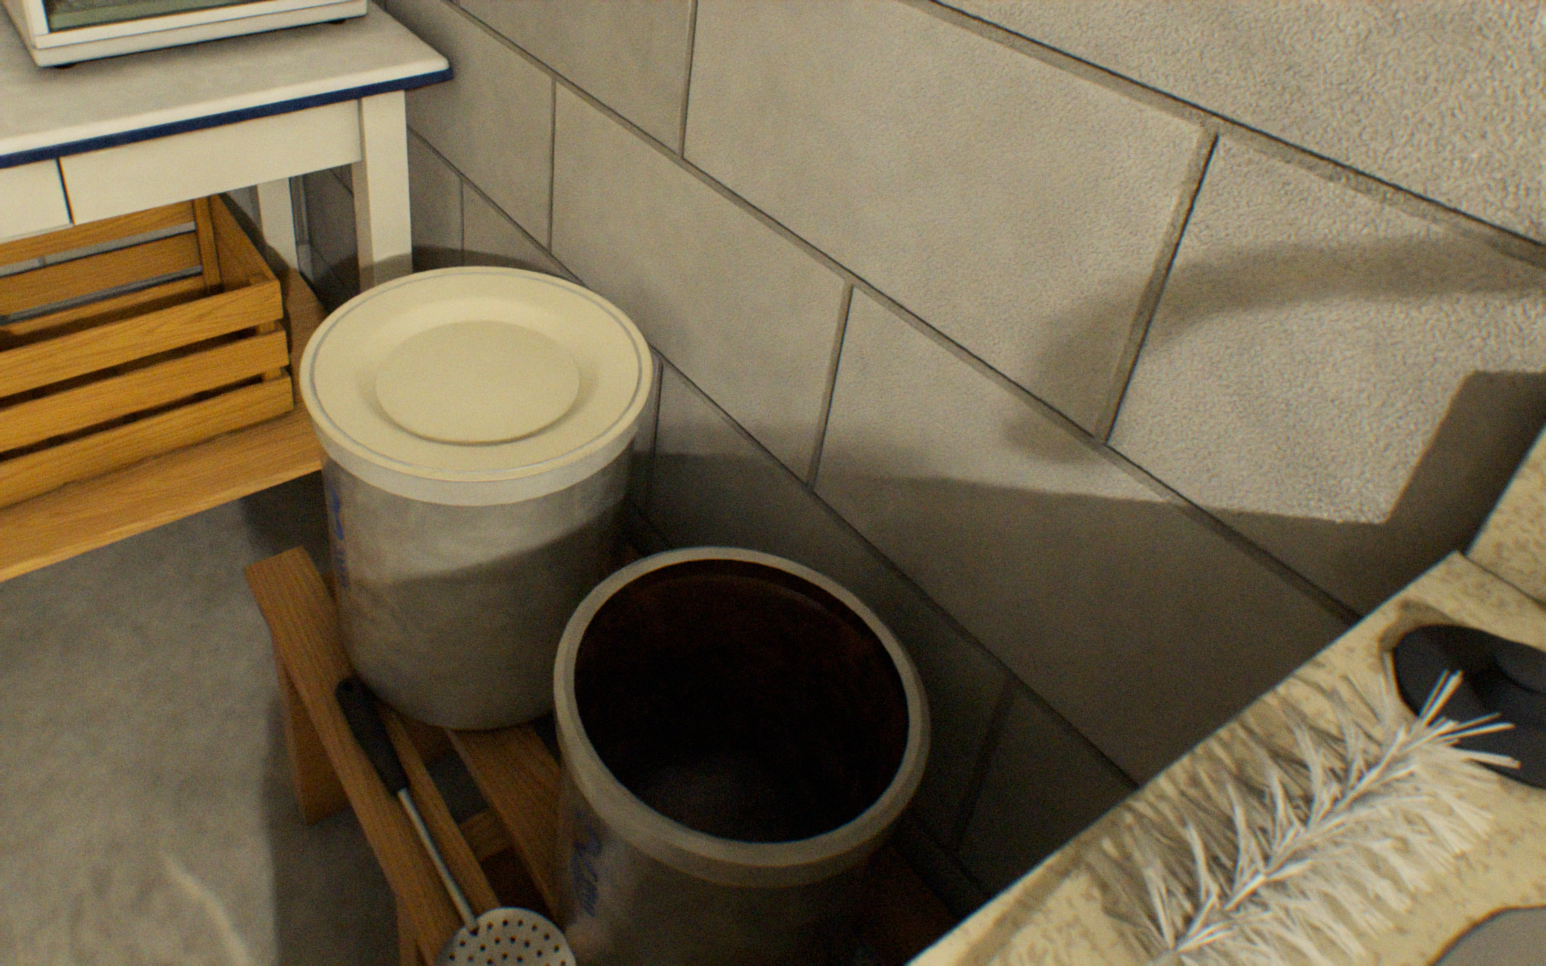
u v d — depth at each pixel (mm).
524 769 962
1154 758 673
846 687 820
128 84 1160
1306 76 506
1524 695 399
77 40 1152
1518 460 472
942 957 333
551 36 1075
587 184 1086
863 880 712
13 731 1374
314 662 1046
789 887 669
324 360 940
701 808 921
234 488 1435
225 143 1217
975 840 834
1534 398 462
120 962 1156
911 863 909
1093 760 715
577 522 898
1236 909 349
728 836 902
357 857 1258
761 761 930
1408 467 510
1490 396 475
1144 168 584
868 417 819
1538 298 452
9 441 1347
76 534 1359
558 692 733
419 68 1239
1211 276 568
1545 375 456
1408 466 510
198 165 1213
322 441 882
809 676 853
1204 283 572
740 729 922
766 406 924
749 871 645
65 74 1176
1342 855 329
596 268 1112
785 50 797
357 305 1007
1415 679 418
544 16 1077
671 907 694
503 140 1219
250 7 1231
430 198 1441
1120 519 652
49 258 1745
